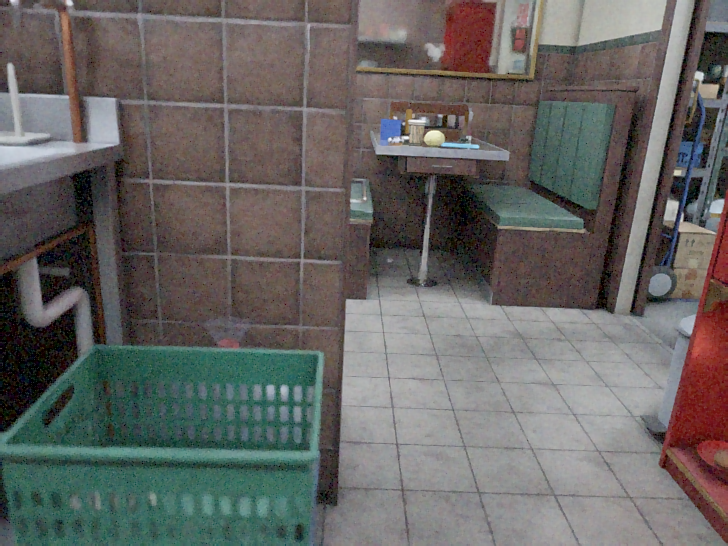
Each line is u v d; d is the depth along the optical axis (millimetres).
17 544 688
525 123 3485
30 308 972
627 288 2710
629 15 2716
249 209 1160
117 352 902
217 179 1140
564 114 2986
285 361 915
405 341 2332
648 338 2484
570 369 2160
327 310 1231
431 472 1531
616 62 2832
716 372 1498
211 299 1220
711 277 1414
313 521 818
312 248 1186
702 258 2932
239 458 650
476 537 1312
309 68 1075
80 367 841
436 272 3260
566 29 3319
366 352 2217
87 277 1203
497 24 3297
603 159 2580
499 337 2417
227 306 1226
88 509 675
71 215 979
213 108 1097
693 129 2759
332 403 1303
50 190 906
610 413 1866
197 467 661
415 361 2162
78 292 1128
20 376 1276
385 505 1399
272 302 1224
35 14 1042
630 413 1872
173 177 1138
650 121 2468
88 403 877
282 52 1066
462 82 3408
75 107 1056
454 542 1294
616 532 1347
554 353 2290
